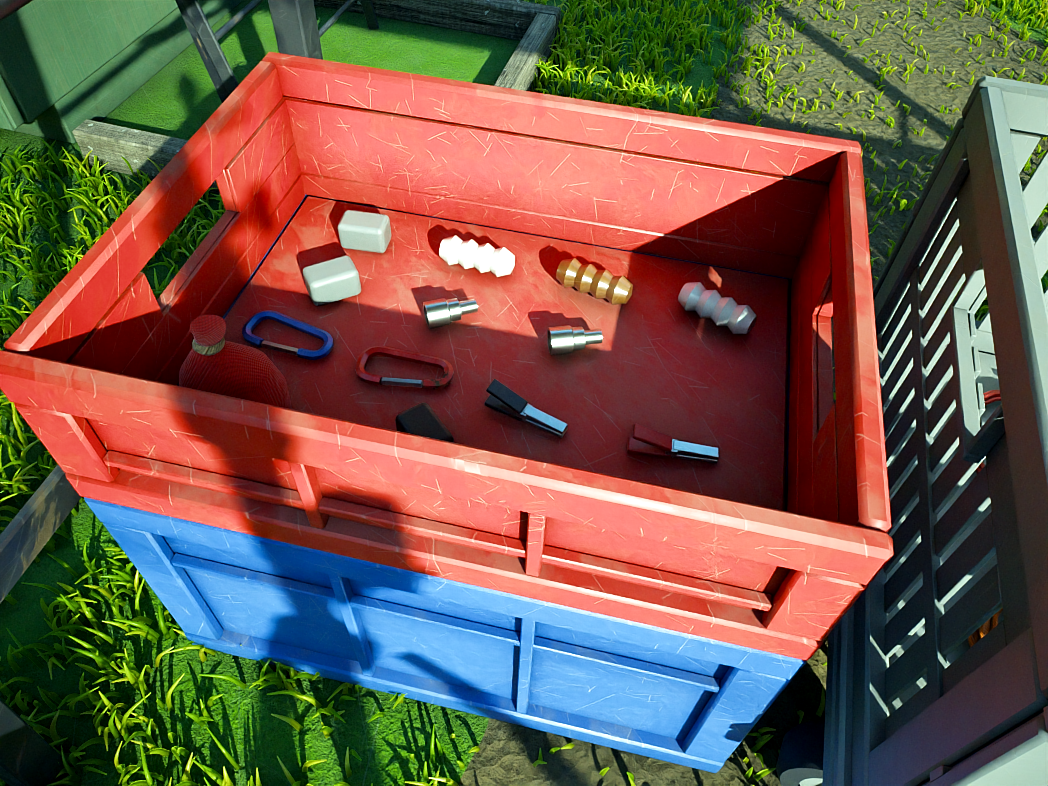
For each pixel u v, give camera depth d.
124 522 0.448
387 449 0.332
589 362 0.510
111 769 0.550
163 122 1.060
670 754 0.542
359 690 0.590
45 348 0.372
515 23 1.222
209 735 0.566
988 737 0.295
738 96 1.158
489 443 0.466
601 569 0.373
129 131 0.957
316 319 0.526
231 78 0.908
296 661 0.572
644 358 0.514
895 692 0.412
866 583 0.325
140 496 0.417
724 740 0.502
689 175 0.526
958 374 0.407
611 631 0.414
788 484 0.455
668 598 0.387
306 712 0.579
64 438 0.388
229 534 0.429
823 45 1.267
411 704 0.585
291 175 0.583
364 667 0.553
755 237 0.552
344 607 0.477
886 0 1.382
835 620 0.356
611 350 0.518
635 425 0.456
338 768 0.555
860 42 1.278
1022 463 0.315
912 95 1.176
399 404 0.482
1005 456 0.353
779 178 0.514
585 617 0.408
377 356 0.507
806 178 0.509
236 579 0.484
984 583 0.344
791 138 0.494
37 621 0.615
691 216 0.550
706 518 0.317
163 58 1.143
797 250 0.552
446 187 0.578
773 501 0.447
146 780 0.546
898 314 0.570
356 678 0.569
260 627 0.562
